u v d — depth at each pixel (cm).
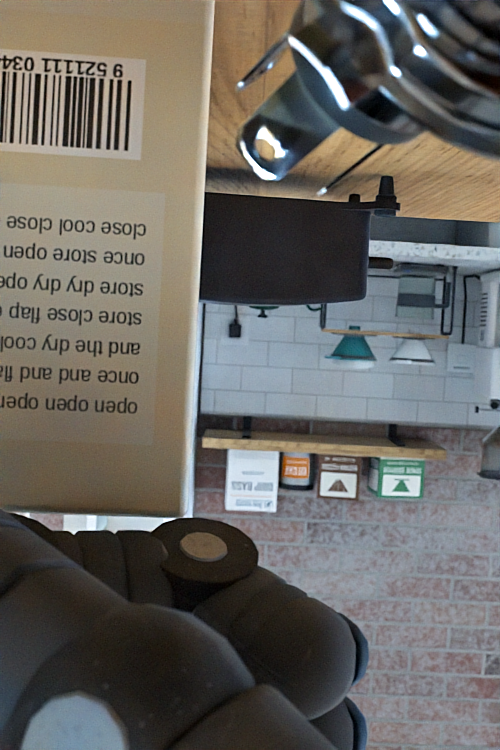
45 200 18.1
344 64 9.1
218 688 11.1
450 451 298.5
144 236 18.4
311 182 43.3
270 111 12.1
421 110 9.5
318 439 284.2
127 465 18.5
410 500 299.2
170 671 10.9
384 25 9.3
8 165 18.0
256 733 10.7
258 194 48.2
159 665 11.0
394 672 301.6
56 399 18.3
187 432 18.7
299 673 16.1
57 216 18.2
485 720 302.5
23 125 18.0
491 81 9.4
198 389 295.3
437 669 301.7
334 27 9.2
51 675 11.0
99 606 11.9
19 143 18.0
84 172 18.2
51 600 11.6
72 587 12.0
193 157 18.4
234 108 29.3
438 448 277.5
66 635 11.4
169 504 18.7
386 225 294.2
